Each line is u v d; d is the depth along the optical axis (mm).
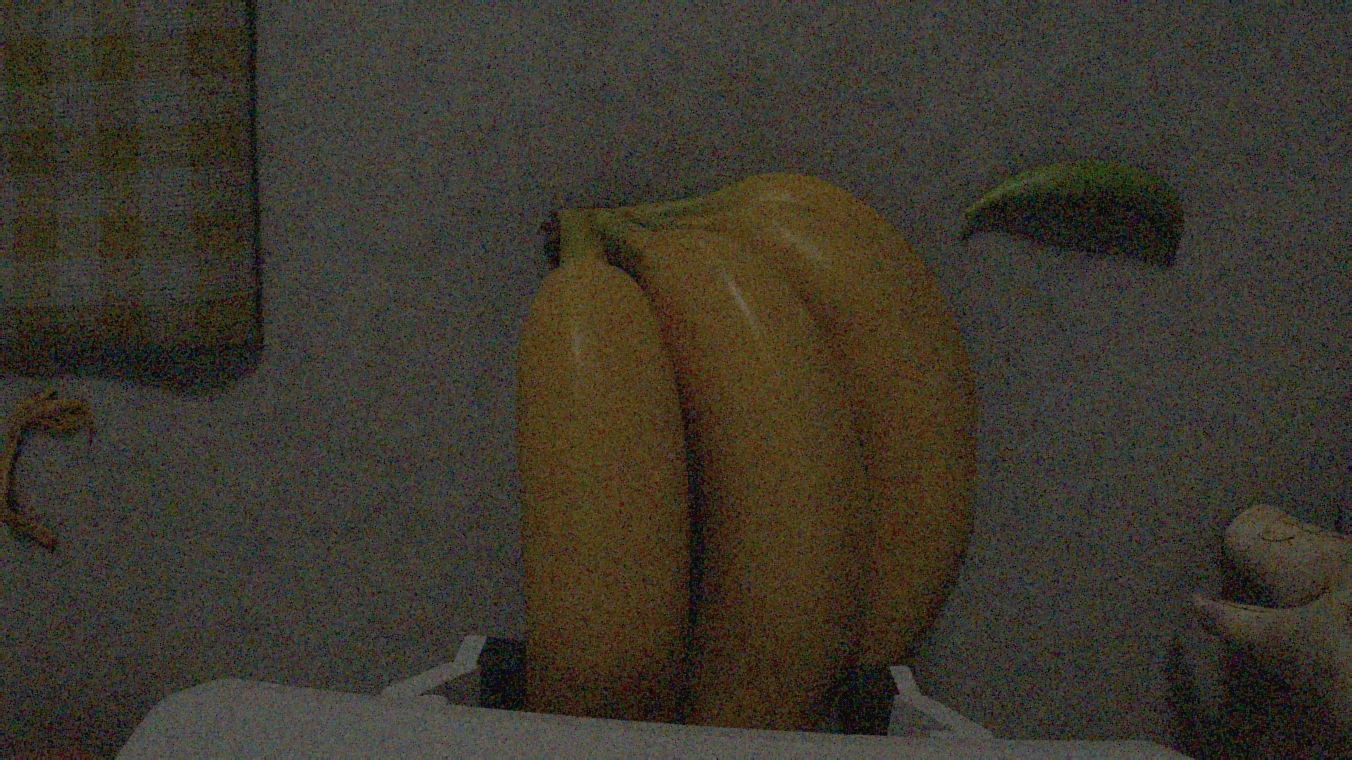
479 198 248
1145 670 377
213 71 212
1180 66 286
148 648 266
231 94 216
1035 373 311
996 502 324
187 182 217
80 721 268
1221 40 286
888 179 274
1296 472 362
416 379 260
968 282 293
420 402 262
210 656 271
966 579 333
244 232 229
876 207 276
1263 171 308
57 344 226
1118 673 373
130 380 239
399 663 289
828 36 255
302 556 269
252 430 252
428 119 238
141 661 266
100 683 265
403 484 269
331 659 282
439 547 279
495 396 267
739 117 257
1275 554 333
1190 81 289
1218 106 294
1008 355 305
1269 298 327
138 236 218
